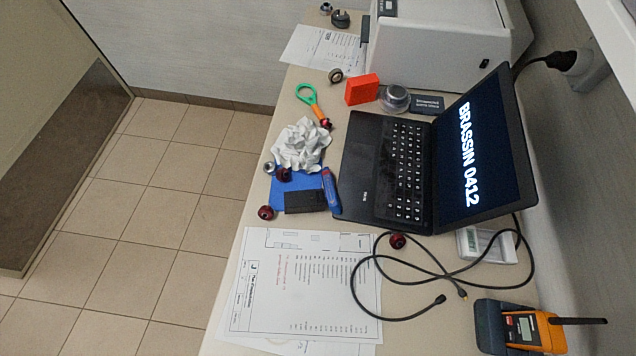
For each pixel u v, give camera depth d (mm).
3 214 1110
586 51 491
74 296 1189
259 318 517
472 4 766
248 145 1600
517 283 566
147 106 1718
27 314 1152
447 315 533
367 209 620
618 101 464
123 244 1302
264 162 687
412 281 561
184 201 1417
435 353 502
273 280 550
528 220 627
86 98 1405
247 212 622
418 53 715
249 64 1389
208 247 1308
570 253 510
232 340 499
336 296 540
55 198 1311
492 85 566
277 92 1532
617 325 415
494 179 484
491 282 565
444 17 732
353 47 915
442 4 762
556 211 554
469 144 574
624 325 406
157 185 1457
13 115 1103
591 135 503
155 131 1627
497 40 661
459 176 571
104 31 1350
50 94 1232
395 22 657
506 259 562
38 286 1204
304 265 566
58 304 1173
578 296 482
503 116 512
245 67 1410
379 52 726
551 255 550
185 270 1254
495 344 468
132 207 1393
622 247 424
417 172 671
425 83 797
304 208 595
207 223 1365
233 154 1566
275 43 1258
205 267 1263
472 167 544
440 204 599
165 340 1121
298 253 578
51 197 1291
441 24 658
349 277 558
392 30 669
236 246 584
